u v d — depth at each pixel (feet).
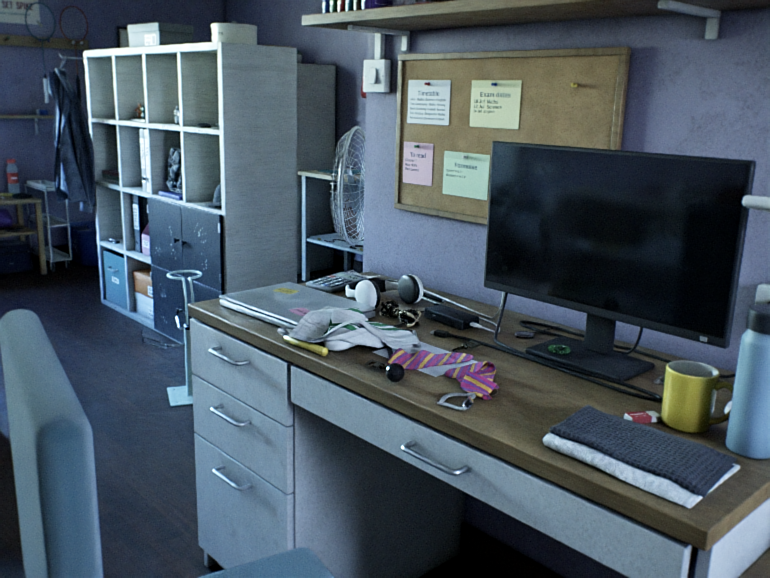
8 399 3.142
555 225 4.908
